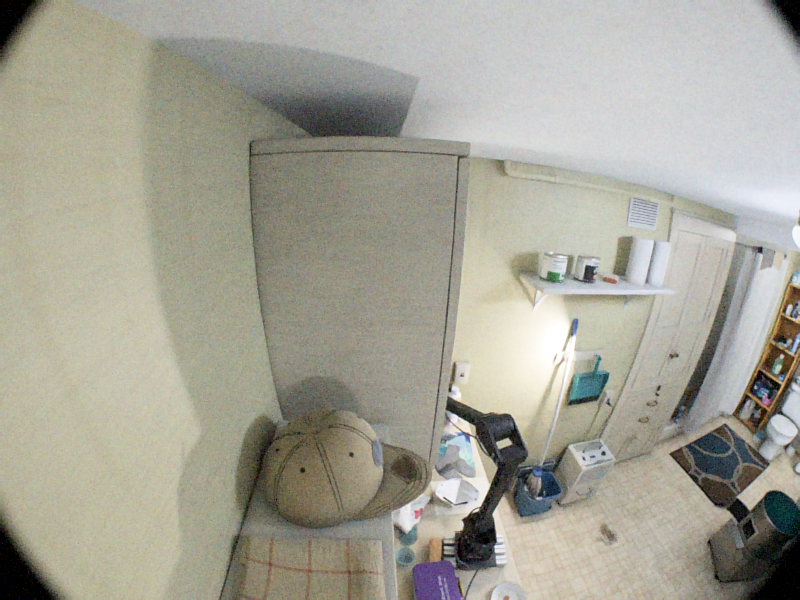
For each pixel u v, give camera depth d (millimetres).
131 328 174
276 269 437
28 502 55
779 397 1565
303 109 455
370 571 257
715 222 1276
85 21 75
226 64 228
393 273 452
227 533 260
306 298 456
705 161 398
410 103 431
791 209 449
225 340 335
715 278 1447
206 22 144
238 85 296
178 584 147
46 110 76
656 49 139
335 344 486
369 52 241
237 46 195
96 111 114
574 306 1422
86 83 98
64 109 88
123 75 127
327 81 322
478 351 1463
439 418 558
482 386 1541
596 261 1154
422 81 324
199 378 269
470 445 1305
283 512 317
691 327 1552
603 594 995
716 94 158
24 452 65
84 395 120
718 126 223
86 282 130
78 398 114
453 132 663
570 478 1639
